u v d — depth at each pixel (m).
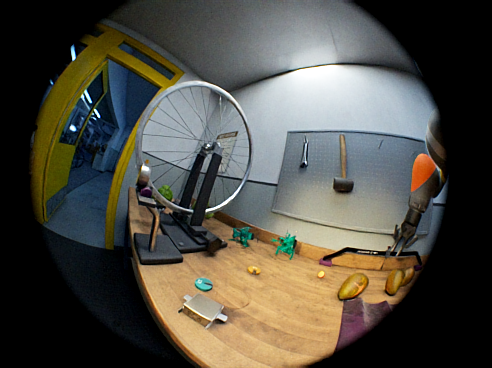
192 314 0.082
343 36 0.288
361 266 0.237
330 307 0.096
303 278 0.250
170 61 0.972
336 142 0.524
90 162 3.304
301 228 0.519
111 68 0.684
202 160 0.556
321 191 0.510
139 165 0.295
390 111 0.292
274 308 0.130
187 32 0.633
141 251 0.178
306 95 0.755
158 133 1.116
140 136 0.287
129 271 0.581
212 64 1.120
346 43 0.338
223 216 0.821
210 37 0.724
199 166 0.547
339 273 0.246
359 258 0.264
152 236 0.204
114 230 0.748
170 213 0.514
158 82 0.965
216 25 0.569
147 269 0.152
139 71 0.742
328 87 0.642
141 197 0.187
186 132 1.382
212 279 0.207
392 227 0.204
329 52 0.541
